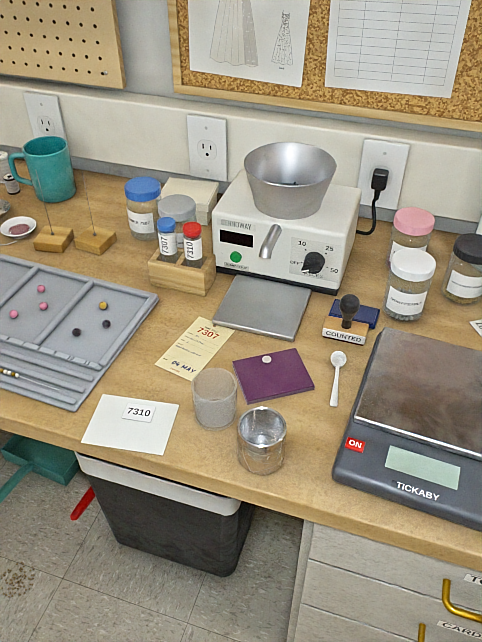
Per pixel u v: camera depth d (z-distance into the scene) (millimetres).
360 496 634
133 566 1346
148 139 1047
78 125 1075
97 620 1259
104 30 955
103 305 844
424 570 679
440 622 748
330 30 861
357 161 948
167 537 1260
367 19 836
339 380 757
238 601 1288
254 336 818
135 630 1244
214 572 1314
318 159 864
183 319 844
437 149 895
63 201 1083
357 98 914
